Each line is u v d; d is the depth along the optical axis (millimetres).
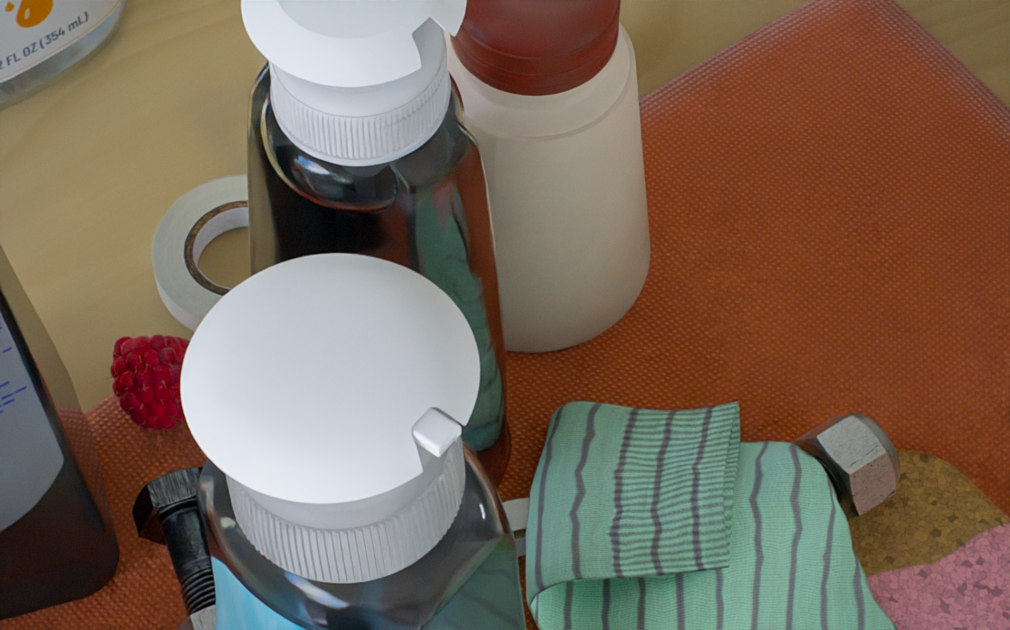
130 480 601
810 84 666
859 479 575
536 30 536
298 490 383
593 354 620
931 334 624
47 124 660
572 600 569
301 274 400
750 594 562
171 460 604
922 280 632
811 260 636
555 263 591
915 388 615
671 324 625
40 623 580
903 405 613
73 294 631
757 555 561
